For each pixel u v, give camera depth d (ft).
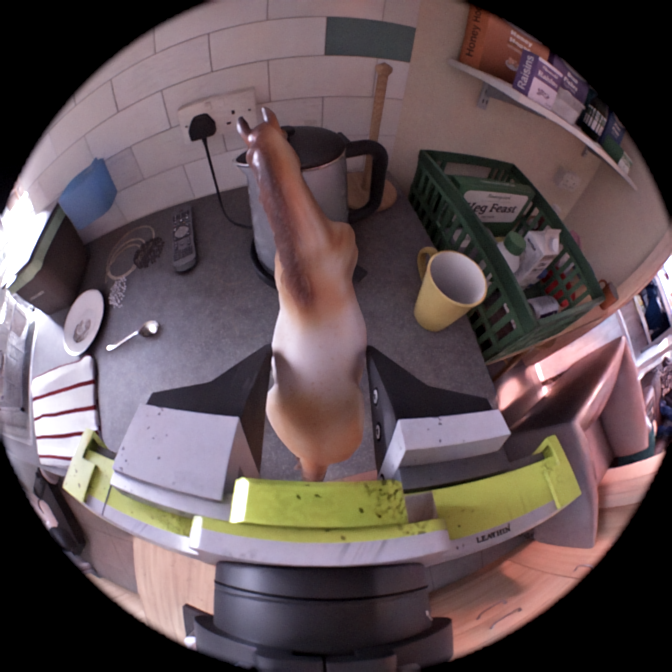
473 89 1.223
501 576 2.110
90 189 1.187
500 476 0.225
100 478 0.176
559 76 0.433
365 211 1.409
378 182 1.222
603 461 2.151
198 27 0.493
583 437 1.687
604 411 2.407
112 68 0.406
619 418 2.088
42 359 1.140
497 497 0.204
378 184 1.234
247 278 1.473
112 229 1.644
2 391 0.732
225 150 1.478
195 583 0.732
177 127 1.160
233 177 1.713
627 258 1.786
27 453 0.753
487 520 0.184
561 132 1.422
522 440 2.531
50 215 0.856
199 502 0.170
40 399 0.998
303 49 0.903
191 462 0.197
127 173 1.279
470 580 2.604
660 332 4.029
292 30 0.744
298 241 0.350
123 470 0.169
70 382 1.101
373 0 0.523
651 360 3.091
